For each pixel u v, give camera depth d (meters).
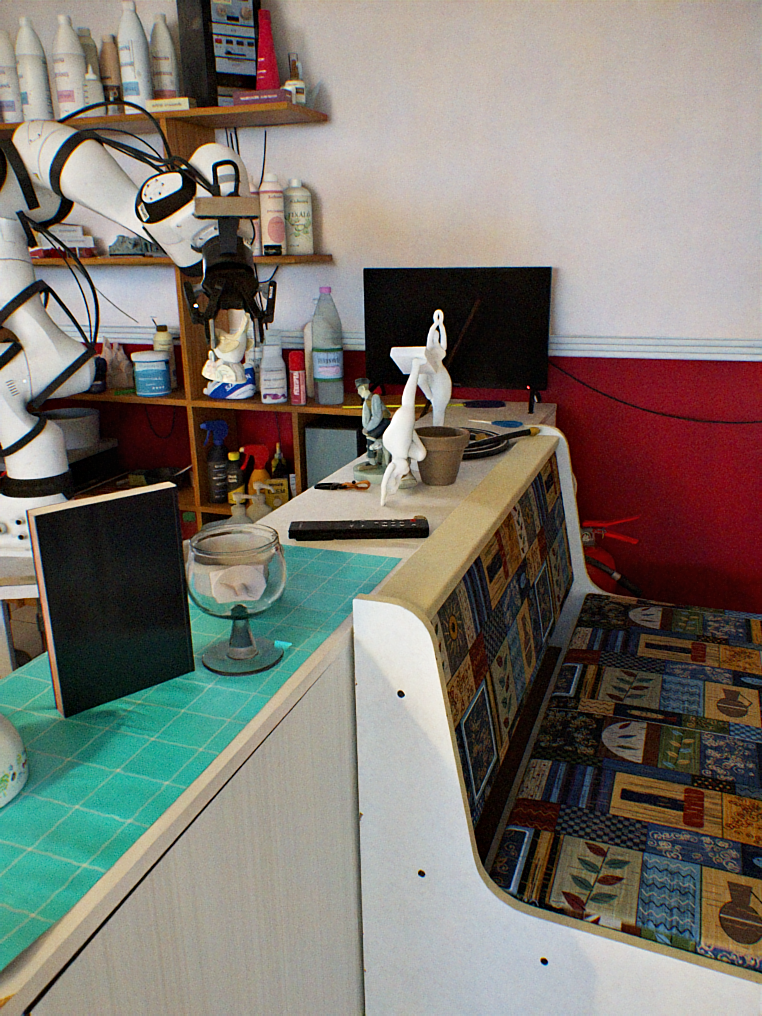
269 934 0.876
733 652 1.648
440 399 1.655
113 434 2.974
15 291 1.521
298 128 2.421
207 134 2.458
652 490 2.364
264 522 1.397
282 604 1.077
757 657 1.630
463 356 2.325
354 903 1.120
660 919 1.019
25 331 1.542
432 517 1.406
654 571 2.430
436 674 0.985
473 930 1.076
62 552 0.787
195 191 1.272
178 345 2.773
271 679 0.893
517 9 2.135
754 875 1.081
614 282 2.240
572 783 1.263
